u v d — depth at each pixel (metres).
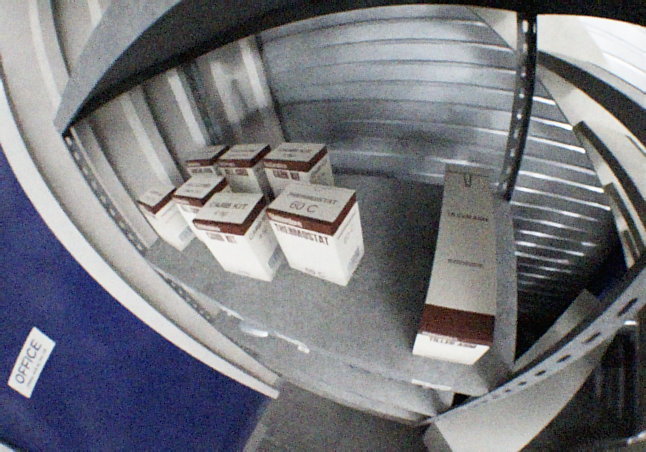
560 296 1.223
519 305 1.457
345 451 1.222
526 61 0.342
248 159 0.597
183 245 0.642
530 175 0.888
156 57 0.436
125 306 0.642
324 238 0.397
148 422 0.654
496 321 0.357
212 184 0.541
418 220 0.566
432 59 0.773
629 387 0.705
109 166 0.534
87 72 0.147
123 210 0.602
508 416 0.659
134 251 0.679
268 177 0.611
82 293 0.487
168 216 0.584
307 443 1.293
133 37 0.104
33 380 0.253
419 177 1.171
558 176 0.814
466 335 0.268
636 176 0.266
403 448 1.170
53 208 0.380
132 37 0.104
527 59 0.338
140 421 0.619
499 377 0.288
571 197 0.835
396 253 0.510
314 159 0.546
